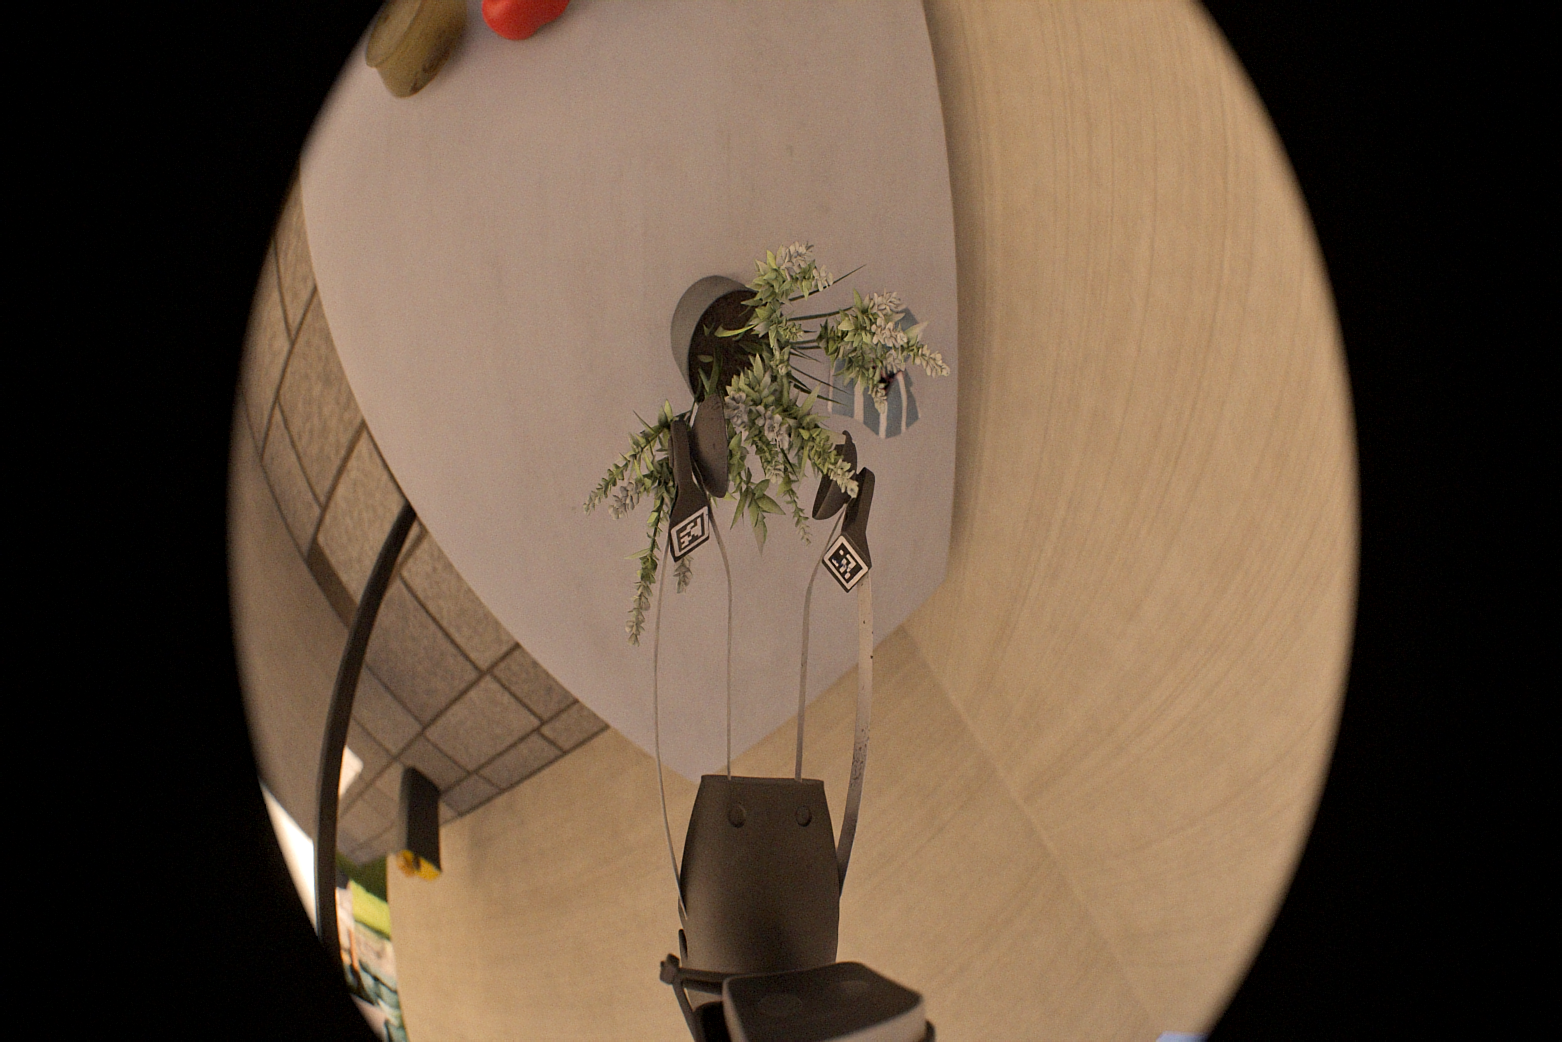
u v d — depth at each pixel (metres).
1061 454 0.494
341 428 0.370
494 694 1.113
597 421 0.305
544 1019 0.602
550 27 0.106
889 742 1.260
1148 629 0.376
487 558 0.289
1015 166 0.340
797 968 0.081
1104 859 0.533
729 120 0.231
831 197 0.309
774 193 0.284
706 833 0.101
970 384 0.657
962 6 0.231
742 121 0.236
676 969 0.061
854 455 0.171
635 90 0.181
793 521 0.492
